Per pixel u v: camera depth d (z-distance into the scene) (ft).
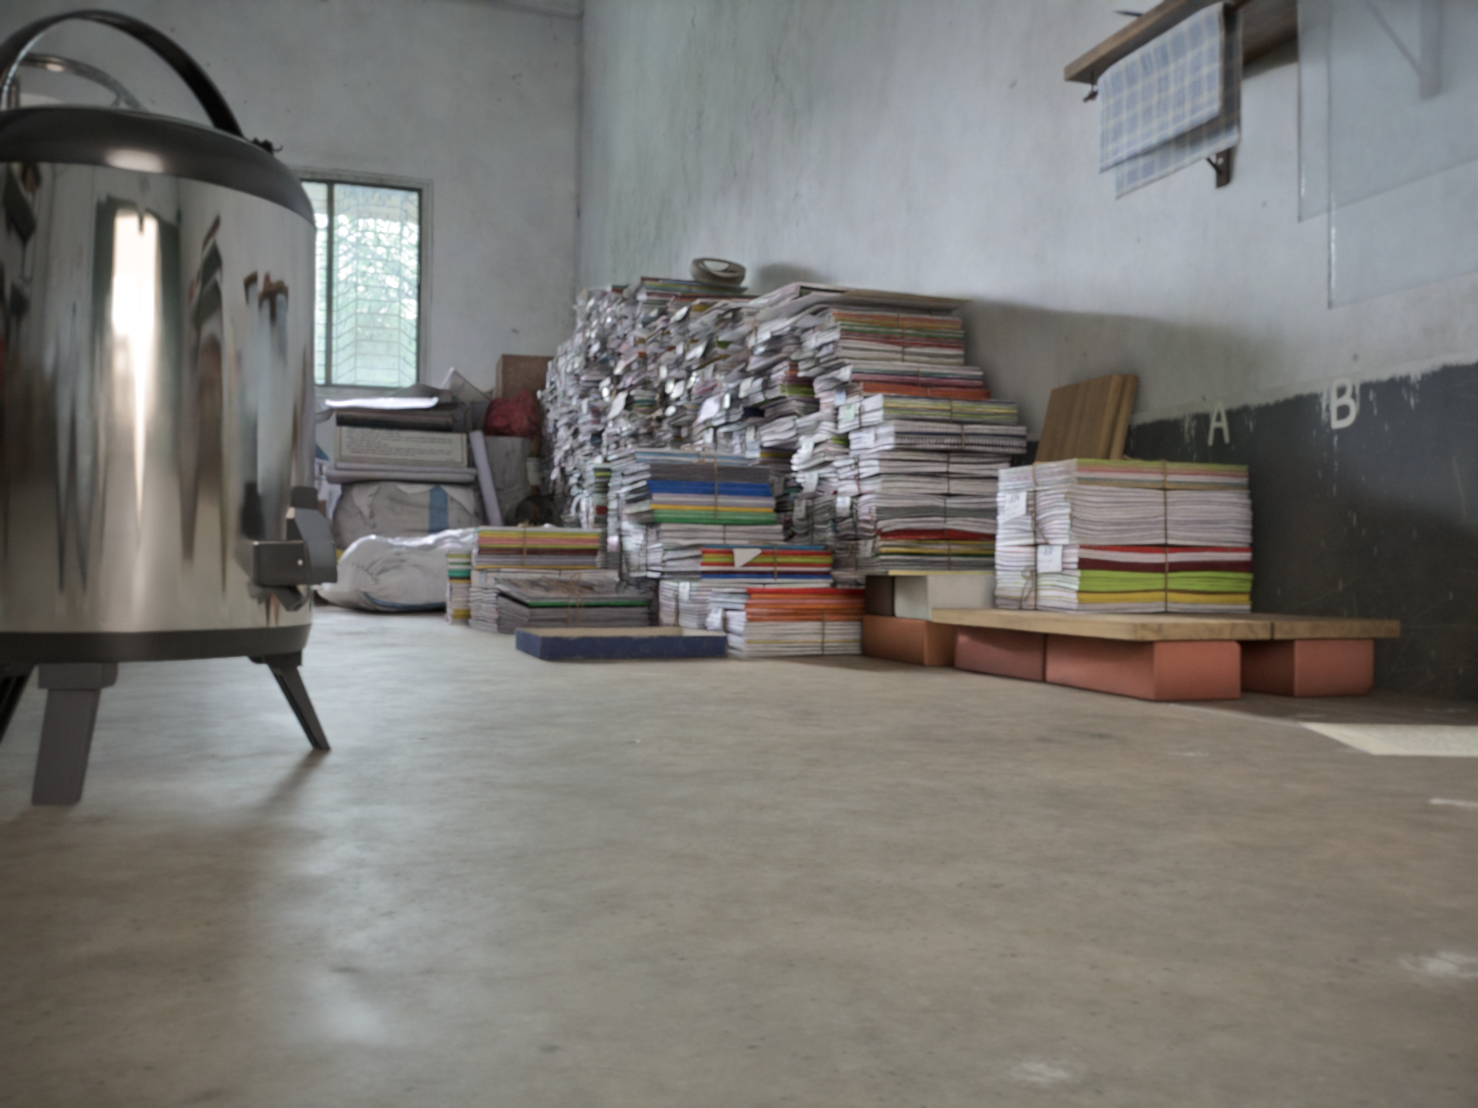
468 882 2.001
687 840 2.325
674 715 4.303
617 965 1.589
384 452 18.572
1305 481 5.941
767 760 3.307
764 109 13.466
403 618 12.117
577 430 17.494
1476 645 5.047
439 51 22.602
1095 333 7.589
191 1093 1.194
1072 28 7.867
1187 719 4.318
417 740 3.615
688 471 9.287
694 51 16.109
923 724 4.112
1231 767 3.257
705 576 8.236
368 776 3.001
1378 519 5.525
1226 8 5.522
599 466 10.977
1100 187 7.559
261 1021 1.383
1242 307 6.368
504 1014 1.412
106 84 8.517
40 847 2.221
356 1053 1.295
